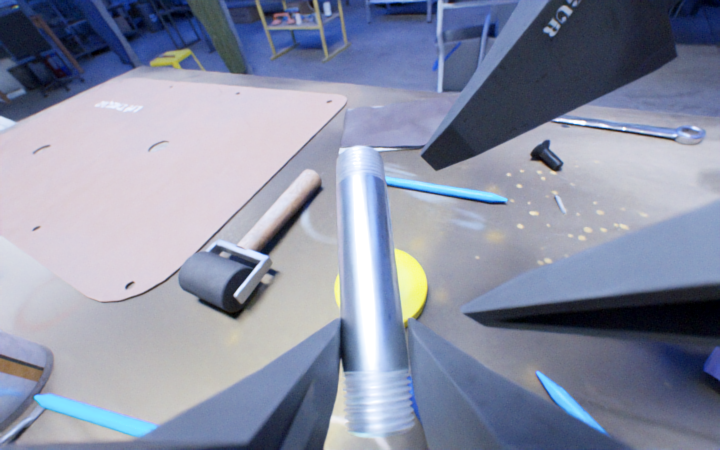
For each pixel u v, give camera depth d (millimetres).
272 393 51
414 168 313
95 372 213
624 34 86
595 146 292
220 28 2464
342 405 175
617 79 95
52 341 237
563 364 171
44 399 195
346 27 3983
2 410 192
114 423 179
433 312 204
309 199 305
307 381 60
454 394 53
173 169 383
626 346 172
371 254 97
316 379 65
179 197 338
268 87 532
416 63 2788
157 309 242
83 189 384
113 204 350
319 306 221
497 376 55
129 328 234
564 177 270
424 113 372
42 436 189
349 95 458
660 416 149
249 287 220
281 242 271
